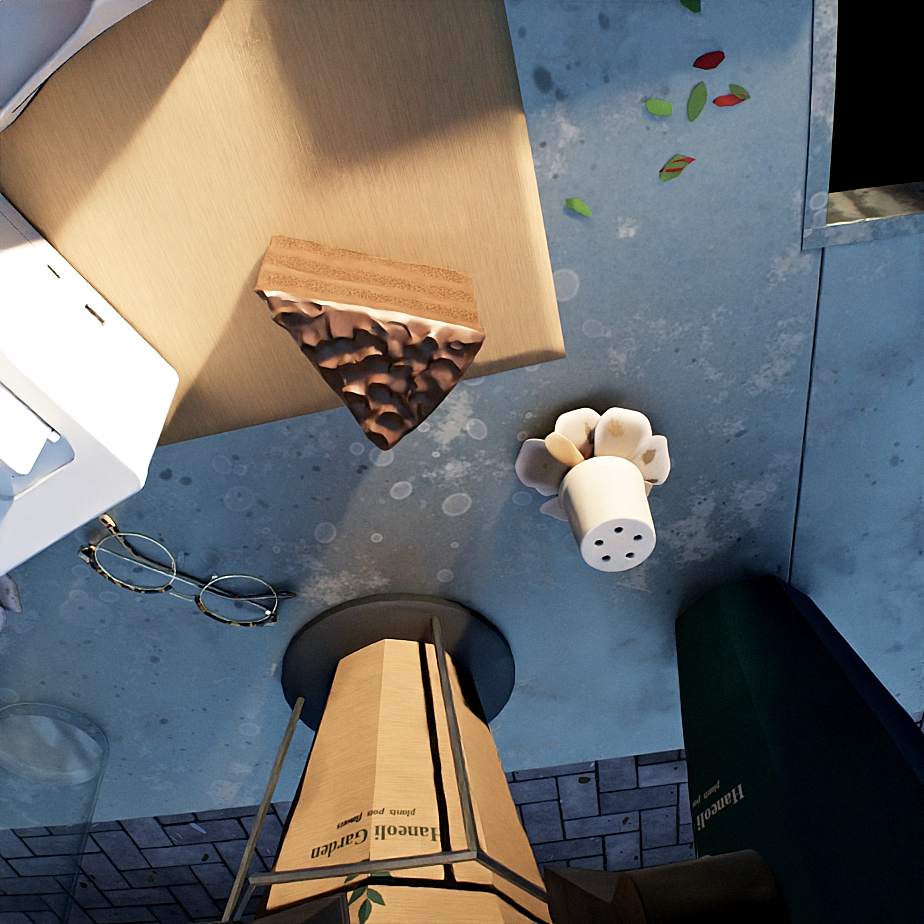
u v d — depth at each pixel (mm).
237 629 622
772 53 406
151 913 2669
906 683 697
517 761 733
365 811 492
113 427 421
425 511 565
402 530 574
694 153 435
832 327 498
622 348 499
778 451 549
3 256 406
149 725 682
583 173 438
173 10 383
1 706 662
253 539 572
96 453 413
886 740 470
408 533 576
